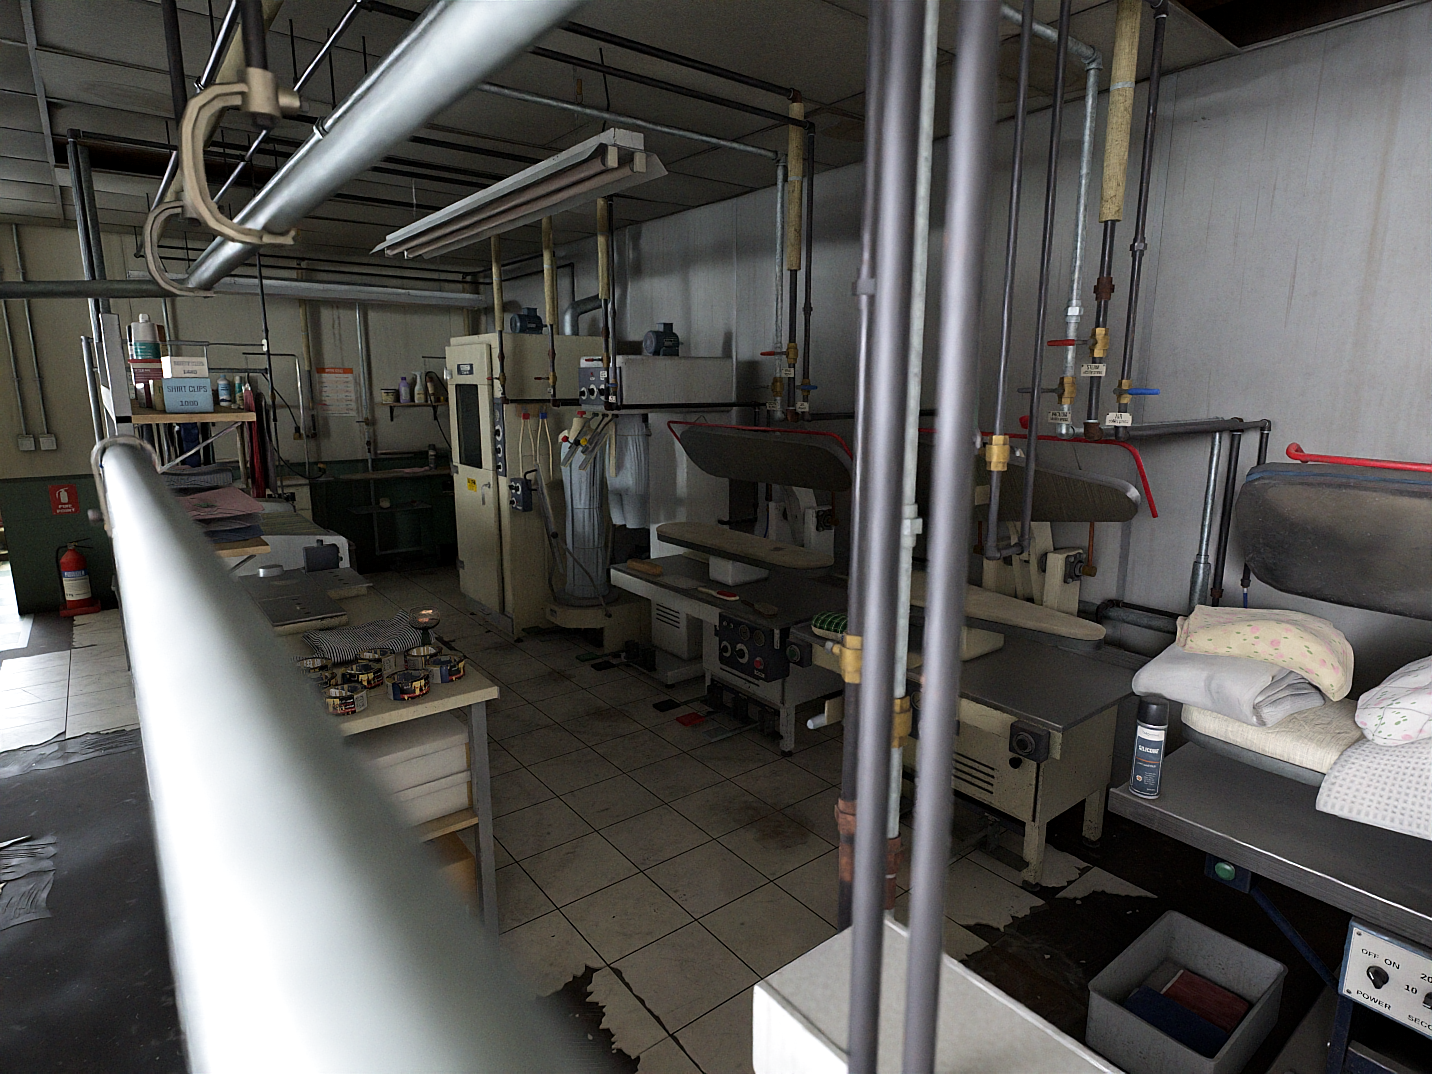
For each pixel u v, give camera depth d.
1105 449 3.110
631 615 5.029
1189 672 1.862
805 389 2.751
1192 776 1.982
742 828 3.109
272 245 0.842
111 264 5.894
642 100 3.000
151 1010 2.205
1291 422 2.616
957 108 0.411
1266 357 2.651
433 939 0.079
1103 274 1.952
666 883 2.768
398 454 7.244
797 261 2.780
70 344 5.819
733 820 3.165
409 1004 0.070
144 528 0.300
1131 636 3.115
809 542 3.814
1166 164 2.820
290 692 0.143
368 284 6.643
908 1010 0.513
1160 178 2.841
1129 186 2.928
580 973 2.347
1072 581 2.856
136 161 4.229
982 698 2.367
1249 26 2.581
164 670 0.164
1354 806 1.594
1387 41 2.321
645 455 4.296
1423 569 1.802
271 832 0.099
